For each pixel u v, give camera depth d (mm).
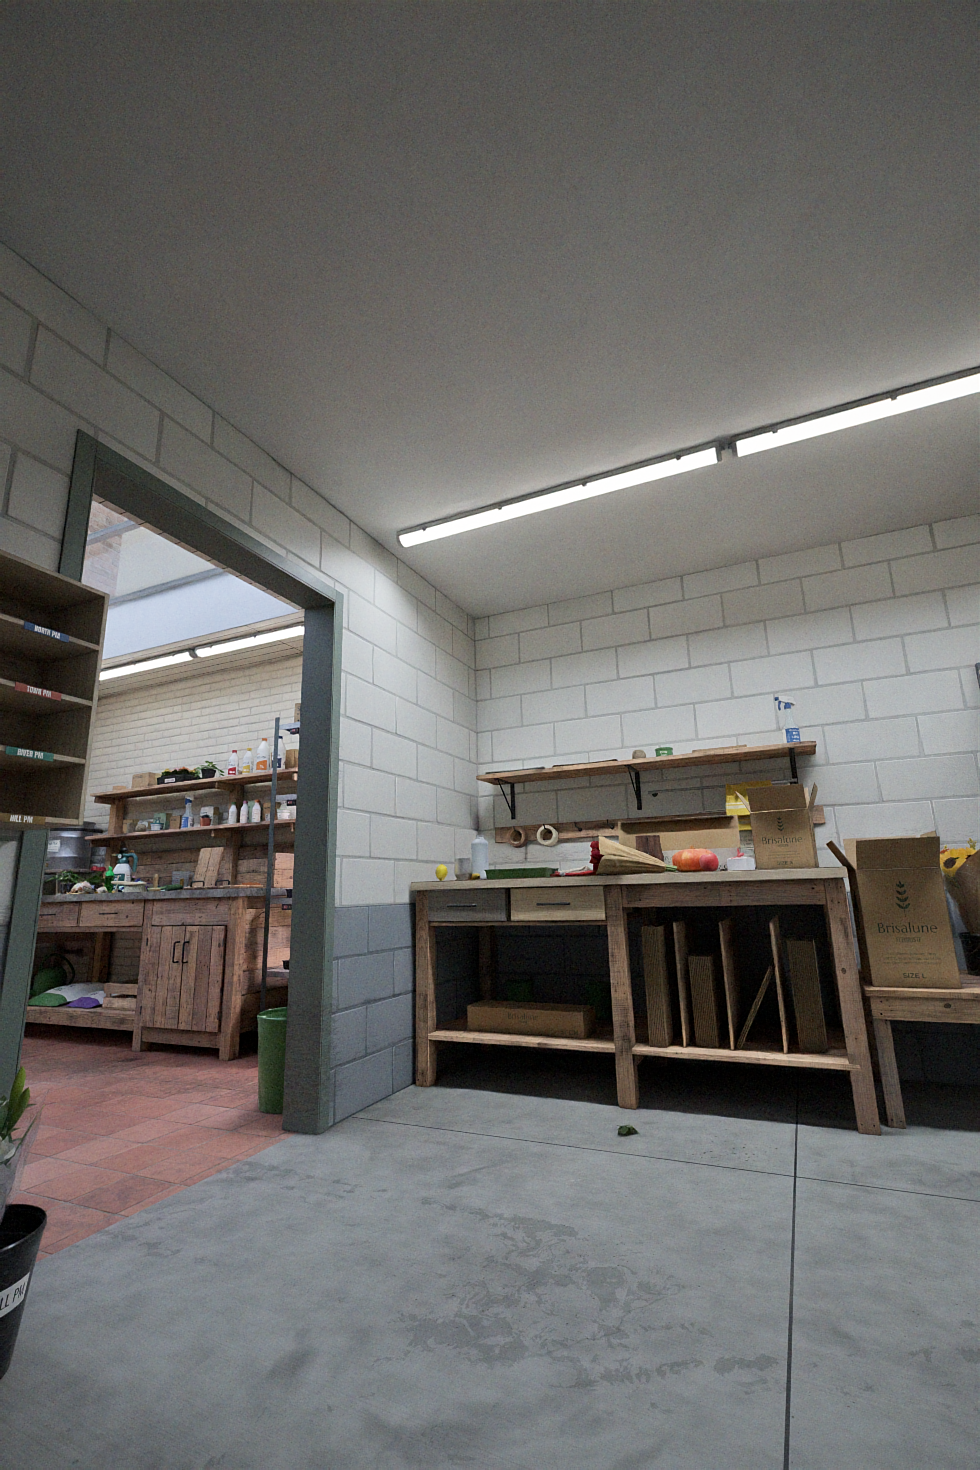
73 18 1306
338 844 2717
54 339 1843
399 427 2477
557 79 1426
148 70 1392
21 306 1770
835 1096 2670
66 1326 1353
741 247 1814
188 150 1542
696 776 3469
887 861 2473
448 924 3070
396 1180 1999
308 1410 1114
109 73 1395
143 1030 3809
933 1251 1539
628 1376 1172
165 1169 2129
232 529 2367
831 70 1424
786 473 2820
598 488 2796
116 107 1455
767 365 2229
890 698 3165
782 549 3460
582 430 2521
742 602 3548
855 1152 2113
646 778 3574
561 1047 2738
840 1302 1361
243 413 2384
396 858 3095
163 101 1446
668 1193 1866
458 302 1959
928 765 3046
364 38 1349
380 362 2172
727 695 3485
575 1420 1078
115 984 4090
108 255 1787
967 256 1858
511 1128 2410
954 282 1938
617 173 1617
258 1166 2132
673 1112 2533
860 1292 1393
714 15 1328
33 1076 3322
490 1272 1503
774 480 2866
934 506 3100
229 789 4650
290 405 2351
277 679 4846
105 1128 2530
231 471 2410
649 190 1659
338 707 2810
